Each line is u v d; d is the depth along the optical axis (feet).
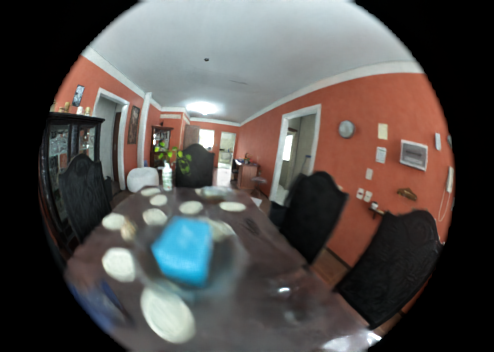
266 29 2.216
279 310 0.683
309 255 2.057
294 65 4.285
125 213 1.541
